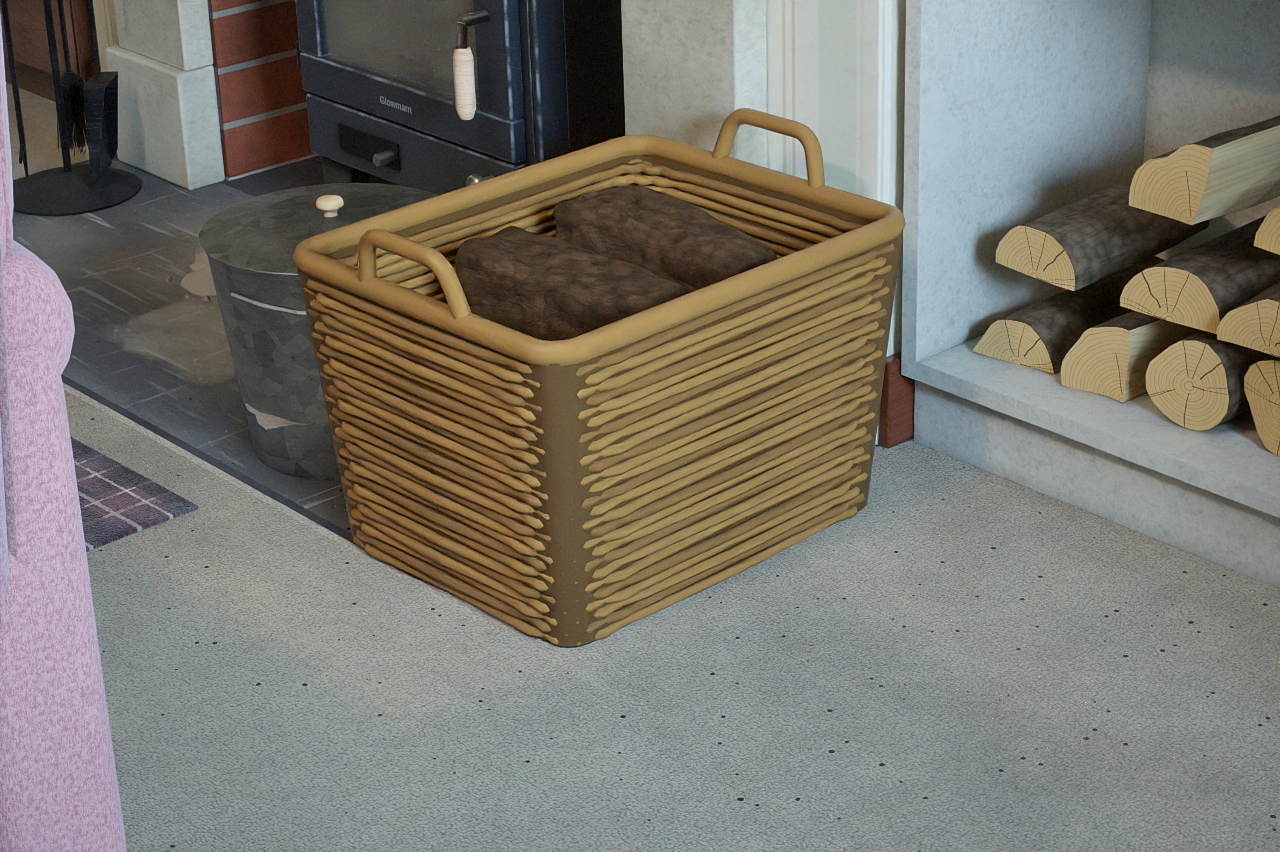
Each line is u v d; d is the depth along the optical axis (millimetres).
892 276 2302
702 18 2472
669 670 2143
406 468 2233
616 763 2012
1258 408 2265
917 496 2431
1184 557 2301
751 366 2200
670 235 2310
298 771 2014
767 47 2481
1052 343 2438
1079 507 2396
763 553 2305
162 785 2001
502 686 2127
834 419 2311
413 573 2301
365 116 3028
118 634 2228
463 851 1905
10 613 1428
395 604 2264
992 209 2487
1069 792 1954
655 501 2174
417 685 2132
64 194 3263
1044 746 2015
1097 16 2509
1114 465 2346
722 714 2075
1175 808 1929
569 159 2458
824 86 2437
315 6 3033
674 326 2111
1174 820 1914
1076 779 1970
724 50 2462
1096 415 2349
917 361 2478
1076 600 2233
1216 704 2065
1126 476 2339
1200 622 2190
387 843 1918
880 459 2509
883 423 2518
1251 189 2267
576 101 2828
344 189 2570
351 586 2297
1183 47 2549
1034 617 2208
